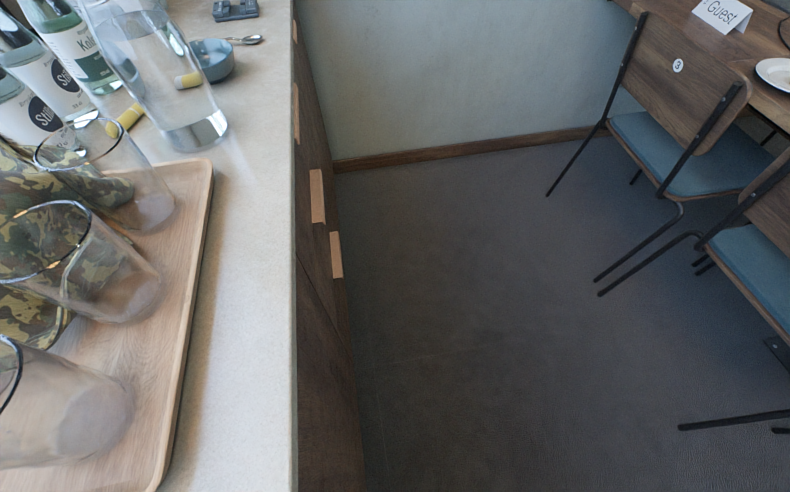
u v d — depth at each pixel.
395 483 0.959
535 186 1.601
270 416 0.270
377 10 1.116
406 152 1.641
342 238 1.450
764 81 0.774
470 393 1.090
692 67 0.777
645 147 1.066
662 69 0.861
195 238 0.344
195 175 0.417
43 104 0.401
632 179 1.572
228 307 0.325
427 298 1.283
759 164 1.013
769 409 1.047
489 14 1.189
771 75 0.778
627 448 0.996
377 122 1.481
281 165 0.436
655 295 1.272
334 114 1.410
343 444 0.628
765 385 1.086
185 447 0.259
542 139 1.732
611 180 1.613
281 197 0.405
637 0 1.034
